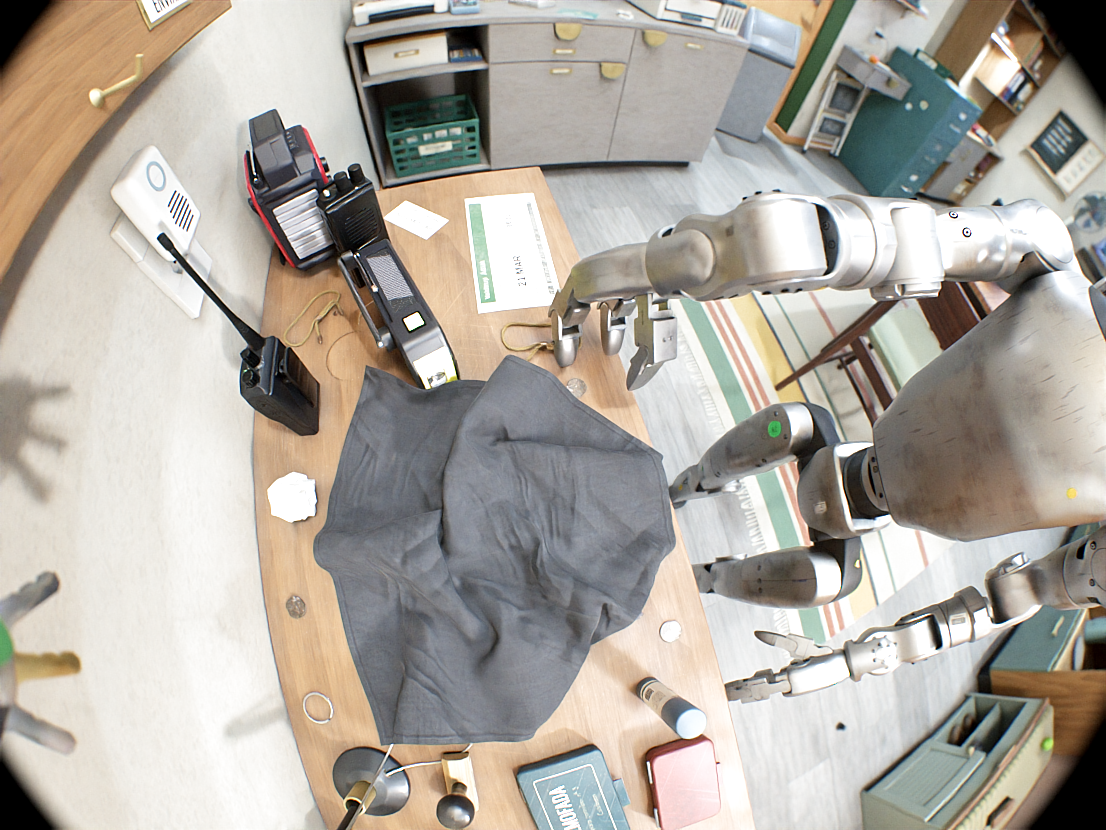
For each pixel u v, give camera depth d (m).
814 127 1.954
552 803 0.247
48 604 0.095
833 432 0.511
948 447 0.259
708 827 0.247
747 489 1.209
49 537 0.109
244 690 0.231
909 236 0.185
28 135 0.055
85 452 0.149
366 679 0.292
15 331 0.099
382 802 0.234
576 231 1.583
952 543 1.162
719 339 1.423
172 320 0.254
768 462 0.575
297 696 0.277
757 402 1.334
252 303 0.408
